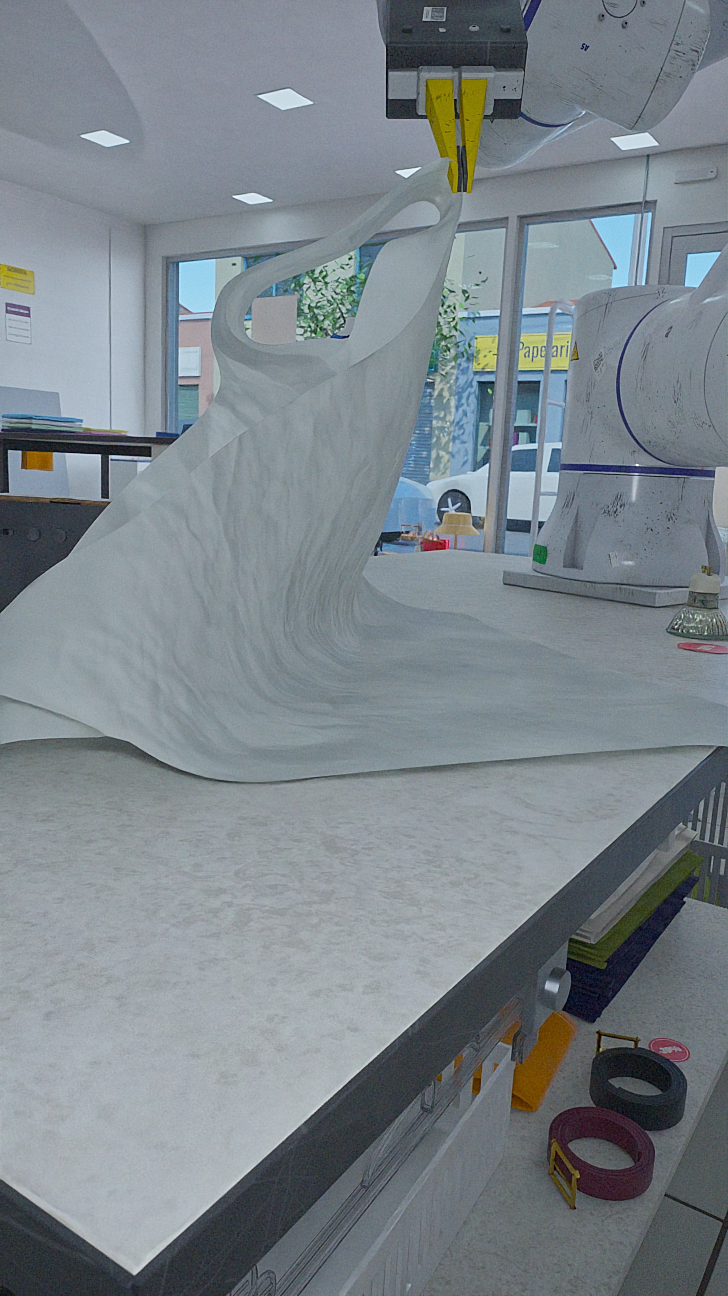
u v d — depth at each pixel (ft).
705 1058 3.022
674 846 3.790
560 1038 2.980
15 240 20.901
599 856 0.962
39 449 16.372
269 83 14.564
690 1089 2.863
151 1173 0.504
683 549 2.972
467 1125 2.204
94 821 0.986
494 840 0.987
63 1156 0.514
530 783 1.176
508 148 2.759
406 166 18.217
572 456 3.122
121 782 1.108
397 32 1.756
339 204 20.641
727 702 1.670
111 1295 0.444
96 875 0.859
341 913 0.809
